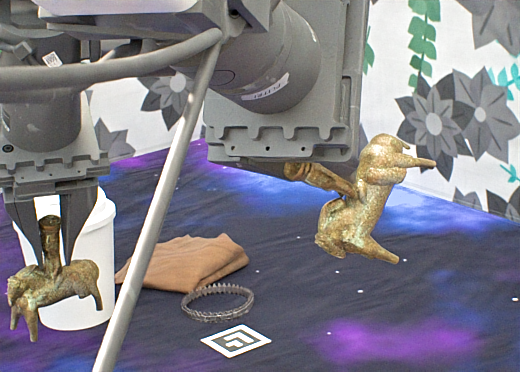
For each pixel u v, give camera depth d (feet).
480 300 3.227
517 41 3.591
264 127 1.960
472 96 3.816
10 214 2.621
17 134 2.584
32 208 2.627
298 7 1.960
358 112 1.973
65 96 1.011
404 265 3.510
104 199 3.216
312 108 1.923
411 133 4.113
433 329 3.073
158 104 4.848
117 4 1.323
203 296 3.391
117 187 4.445
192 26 1.412
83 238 3.123
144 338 3.144
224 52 1.625
